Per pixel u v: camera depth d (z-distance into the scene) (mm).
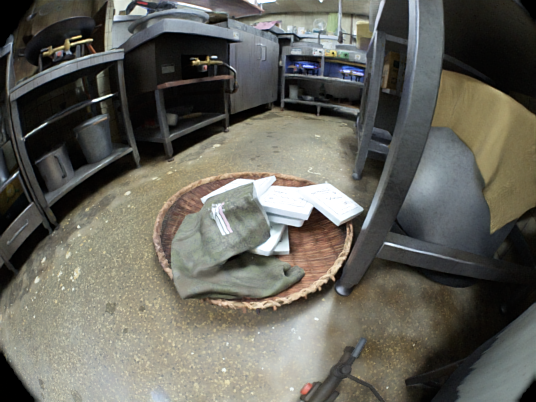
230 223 384
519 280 150
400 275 390
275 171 784
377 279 388
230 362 246
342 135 1265
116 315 269
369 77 821
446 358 194
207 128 1324
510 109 114
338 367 161
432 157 313
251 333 296
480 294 288
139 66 594
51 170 394
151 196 621
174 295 341
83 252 376
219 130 1268
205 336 281
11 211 236
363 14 2916
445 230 305
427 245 244
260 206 390
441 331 250
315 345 277
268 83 1604
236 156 898
